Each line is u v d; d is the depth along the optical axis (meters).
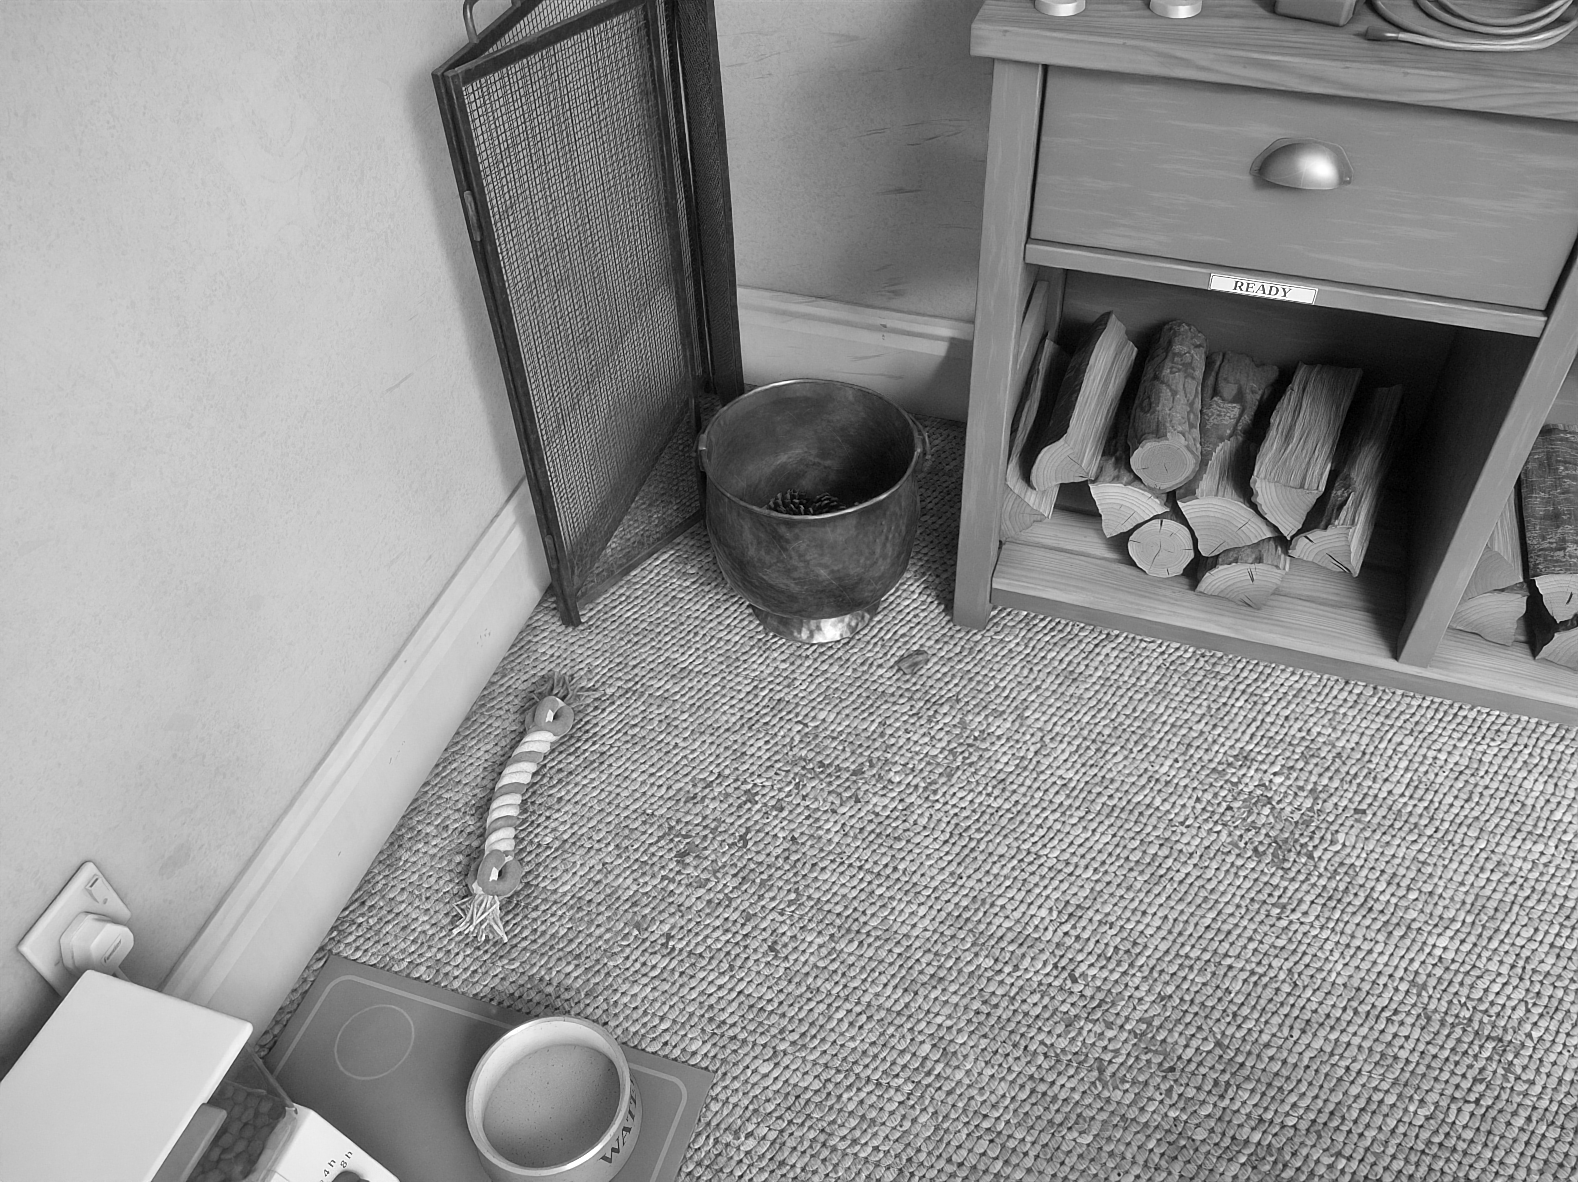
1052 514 1.761
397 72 1.302
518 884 1.503
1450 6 1.154
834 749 1.621
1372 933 1.426
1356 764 1.580
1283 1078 1.319
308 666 1.364
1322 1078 1.318
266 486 1.241
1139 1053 1.342
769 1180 1.267
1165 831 1.524
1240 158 1.213
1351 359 1.752
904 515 1.606
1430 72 1.085
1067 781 1.577
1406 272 1.238
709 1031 1.373
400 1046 1.369
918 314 1.962
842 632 1.743
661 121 1.455
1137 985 1.393
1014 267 1.353
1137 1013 1.372
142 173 1.022
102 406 1.032
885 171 1.816
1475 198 1.171
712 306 1.944
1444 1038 1.343
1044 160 1.274
